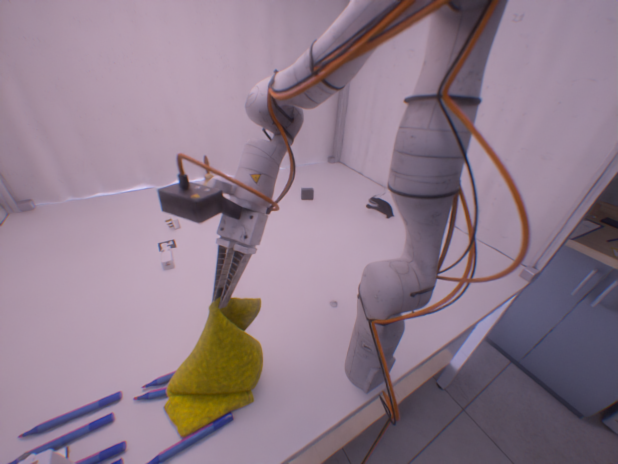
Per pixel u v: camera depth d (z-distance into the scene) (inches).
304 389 21.75
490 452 46.67
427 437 48.09
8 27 32.14
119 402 20.05
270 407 20.47
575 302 45.96
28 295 27.80
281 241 38.85
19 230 37.07
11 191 39.84
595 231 46.56
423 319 28.53
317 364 23.61
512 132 34.79
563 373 50.33
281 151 17.41
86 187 45.28
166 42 40.76
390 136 53.32
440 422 50.28
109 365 22.32
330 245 38.79
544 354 52.48
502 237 39.53
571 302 46.47
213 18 42.20
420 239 14.84
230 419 19.21
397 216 47.40
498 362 61.41
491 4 9.02
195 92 46.21
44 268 31.24
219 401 19.74
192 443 17.95
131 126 44.22
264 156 16.63
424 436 48.20
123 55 38.98
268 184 17.06
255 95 16.19
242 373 19.47
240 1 42.91
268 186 17.08
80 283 29.68
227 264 17.89
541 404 54.03
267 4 44.91
